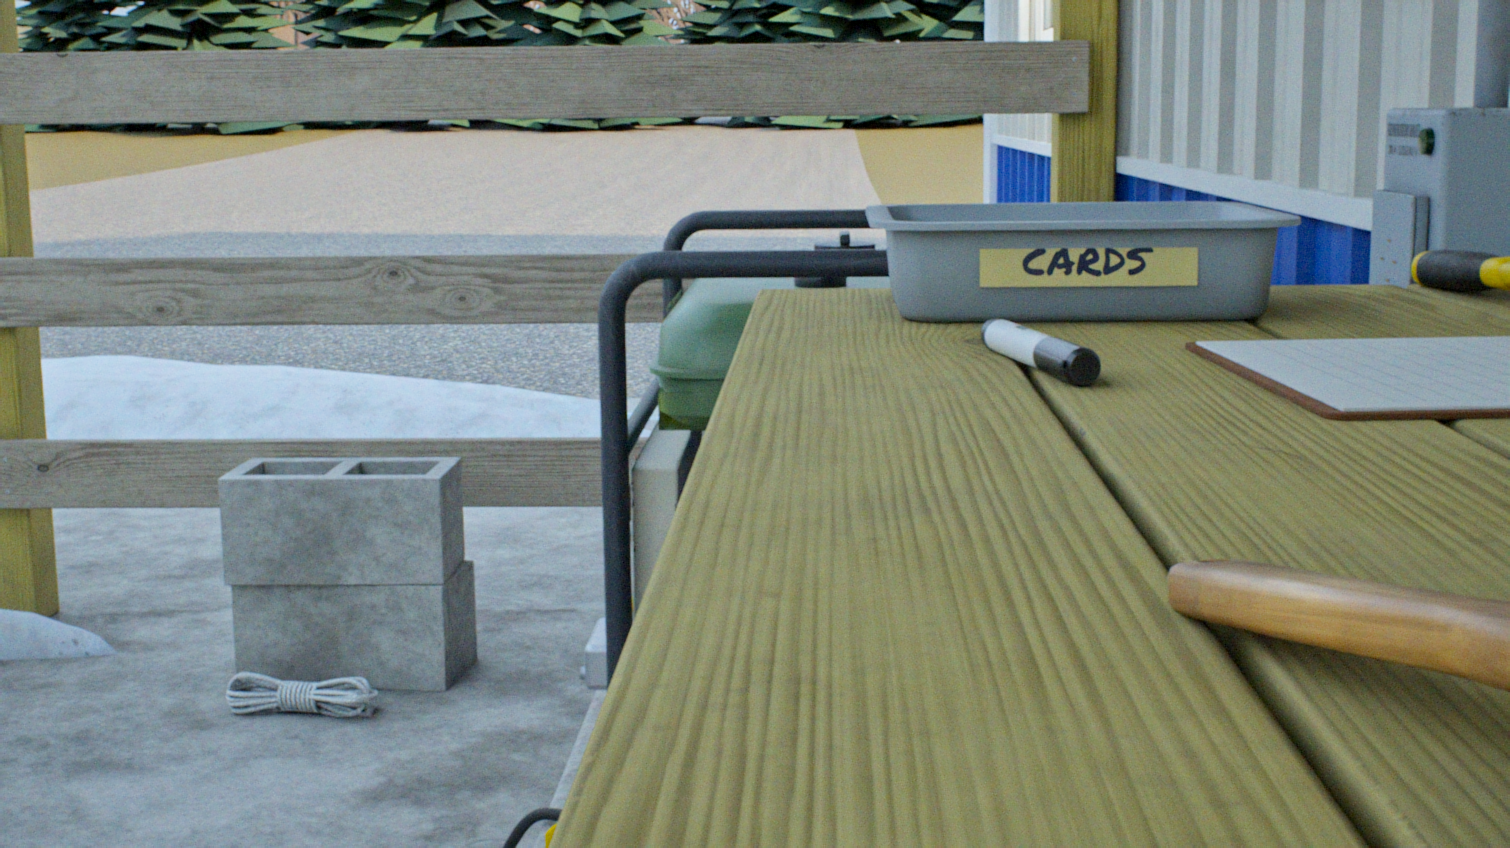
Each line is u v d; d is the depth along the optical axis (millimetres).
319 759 2921
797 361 919
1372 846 336
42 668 3416
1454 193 1374
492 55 3451
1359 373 829
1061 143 3474
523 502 3583
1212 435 703
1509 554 515
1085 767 354
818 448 686
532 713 3132
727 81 3443
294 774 2856
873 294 1239
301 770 2873
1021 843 318
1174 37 3007
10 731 3070
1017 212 1234
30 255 3670
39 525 3705
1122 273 1055
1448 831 321
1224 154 2590
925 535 545
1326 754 368
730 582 494
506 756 2925
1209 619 436
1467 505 578
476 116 3470
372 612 3247
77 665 3432
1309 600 390
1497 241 1378
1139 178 3280
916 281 1066
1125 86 3474
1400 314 1091
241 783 2821
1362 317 1078
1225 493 599
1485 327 1025
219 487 3218
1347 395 768
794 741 370
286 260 3526
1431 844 315
